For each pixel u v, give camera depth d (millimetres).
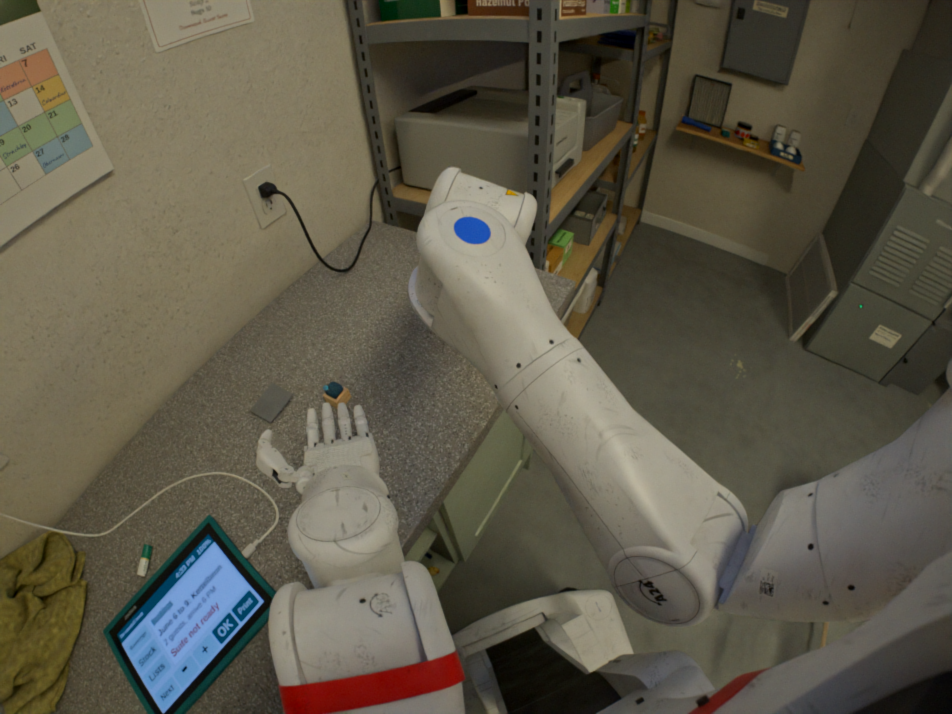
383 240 916
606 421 268
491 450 876
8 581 316
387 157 969
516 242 316
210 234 629
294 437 575
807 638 893
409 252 876
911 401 1451
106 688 294
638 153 1813
